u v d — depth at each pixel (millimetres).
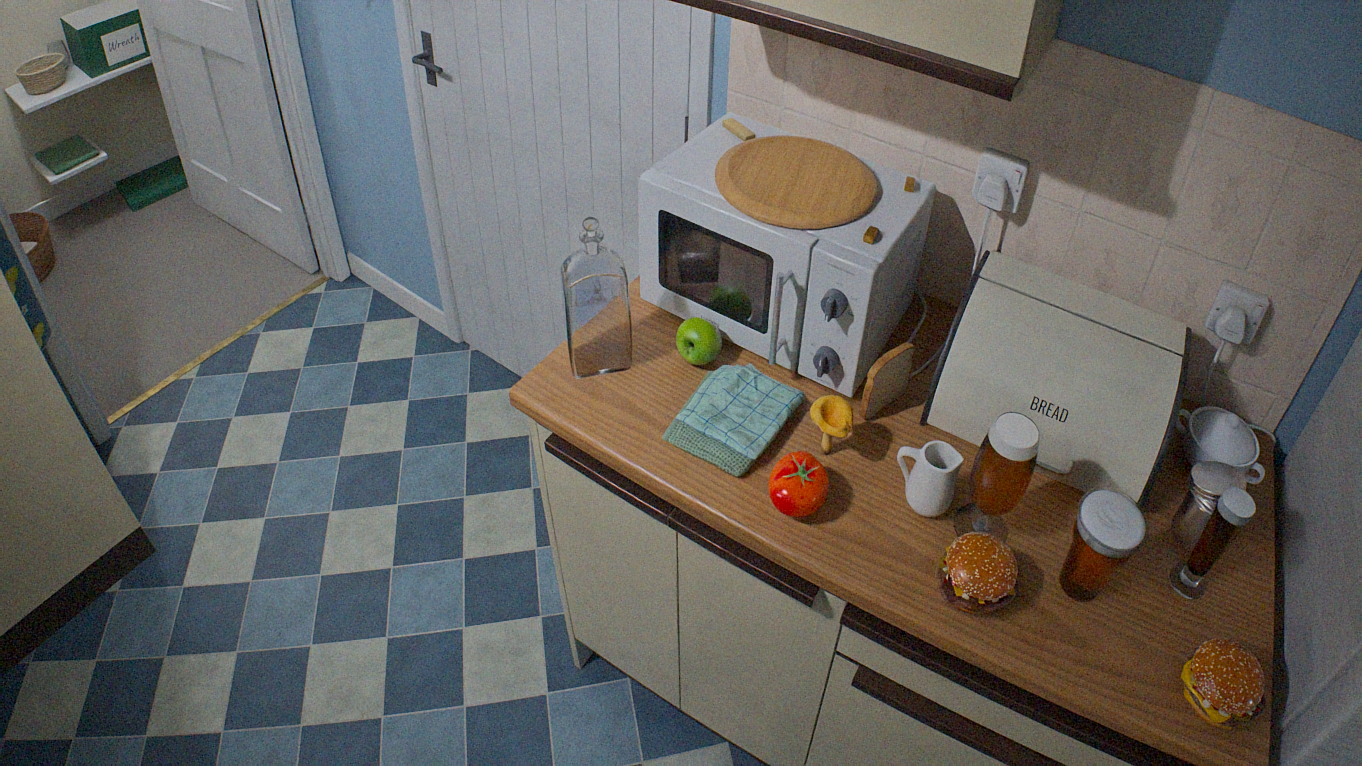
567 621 1594
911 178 1325
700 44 1523
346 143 2429
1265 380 1229
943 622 947
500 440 2243
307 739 1445
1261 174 1102
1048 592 990
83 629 1505
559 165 1912
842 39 1007
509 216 2112
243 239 2876
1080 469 1121
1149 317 1210
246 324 2487
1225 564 1032
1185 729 827
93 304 2440
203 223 2930
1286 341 1183
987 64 950
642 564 1289
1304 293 1136
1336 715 734
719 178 1264
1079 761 956
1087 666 900
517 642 1734
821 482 1053
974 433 1191
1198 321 1252
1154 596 987
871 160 1449
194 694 1460
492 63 1882
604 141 1795
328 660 1607
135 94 3055
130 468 1919
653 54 1616
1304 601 945
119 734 1336
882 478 1138
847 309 1174
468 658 1680
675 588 1269
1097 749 888
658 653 1430
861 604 986
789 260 1190
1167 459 1202
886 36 1002
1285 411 1239
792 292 1214
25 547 1345
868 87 1388
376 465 2099
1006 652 915
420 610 1760
